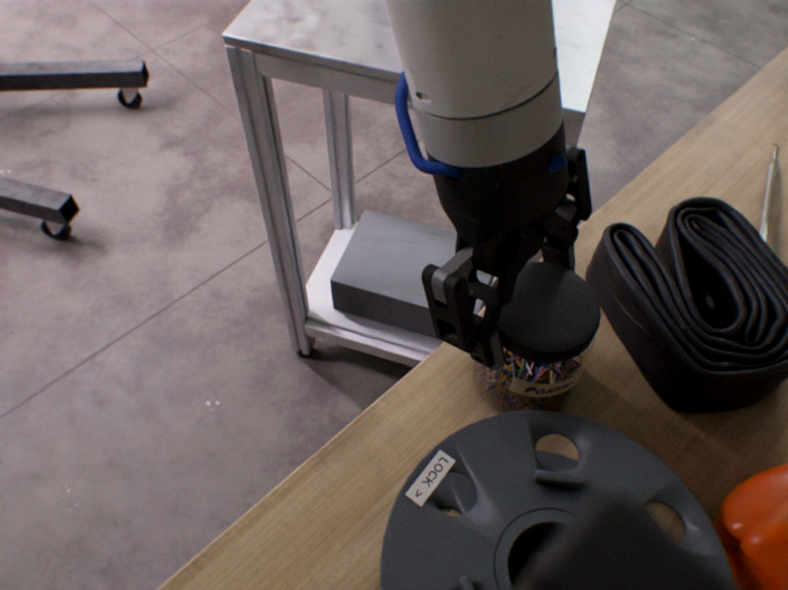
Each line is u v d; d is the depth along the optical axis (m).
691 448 0.486
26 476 1.333
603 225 0.614
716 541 0.382
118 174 1.843
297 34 0.857
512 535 0.383
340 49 0.838
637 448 0.415
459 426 0.494
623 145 1.937
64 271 1.641
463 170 0.336
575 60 0.830
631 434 0.492
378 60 0.825
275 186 1.060
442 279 0.367
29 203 1.575
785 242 0.604
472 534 0.382
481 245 0.372
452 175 0.343
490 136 0.315
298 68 0.861
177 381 1.464
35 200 1.577
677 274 0.508
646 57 2.194
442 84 0.301
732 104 0.721
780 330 0.493
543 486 0.400
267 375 1.475
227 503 1.306
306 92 2.065
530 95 0.306
